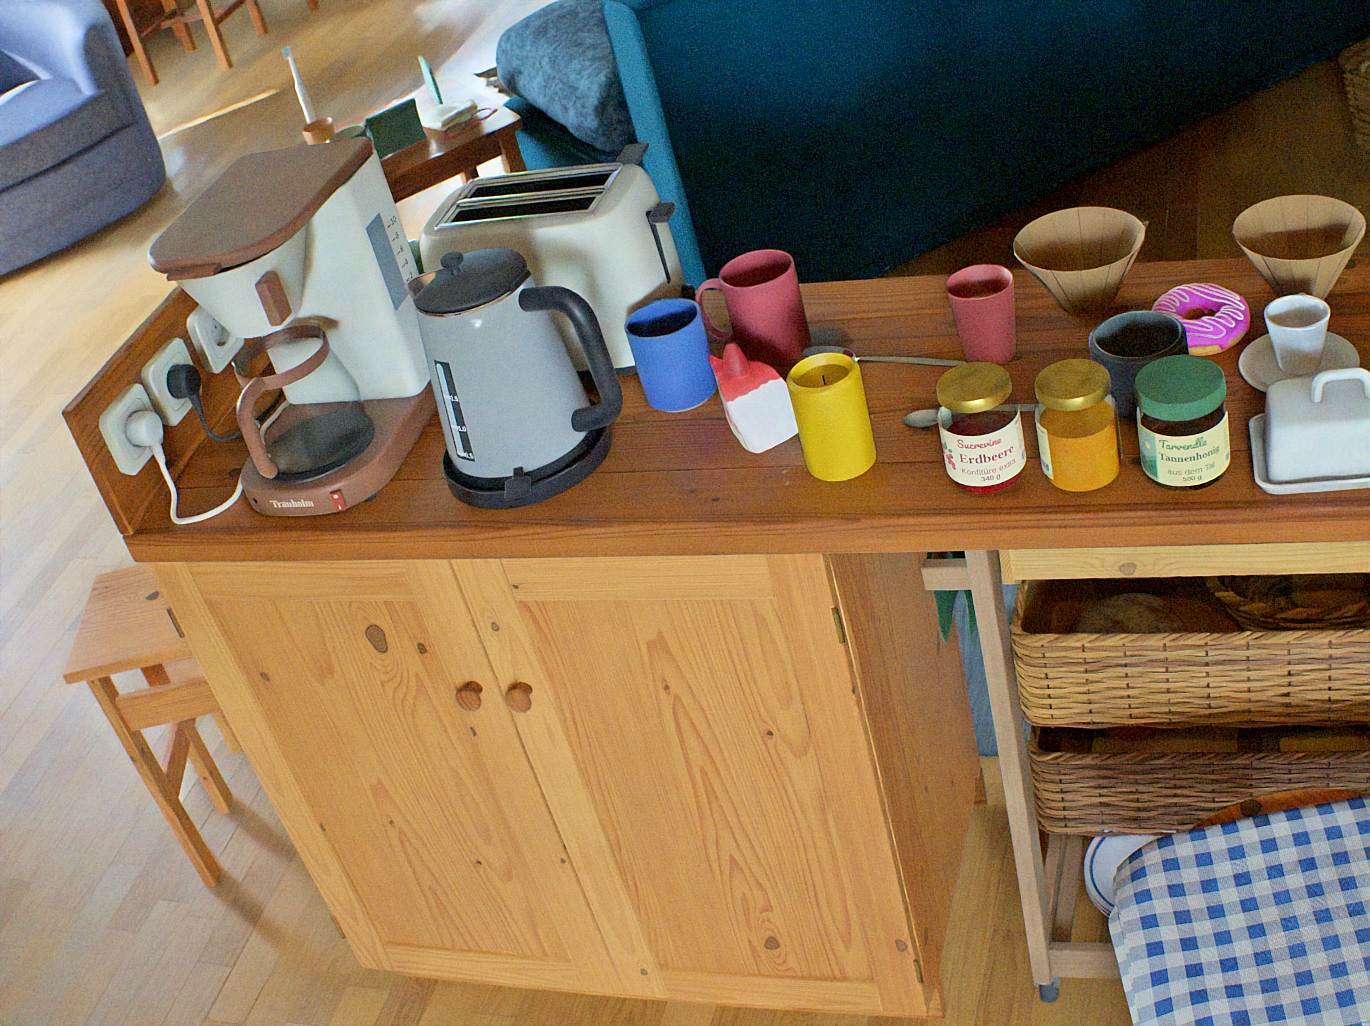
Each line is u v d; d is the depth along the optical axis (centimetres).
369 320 181.3
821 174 325.1
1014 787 181.6
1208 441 143.3
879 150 329.3
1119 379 154.3
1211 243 349.6
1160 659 167.8
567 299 161.3
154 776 247.6
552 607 175.8
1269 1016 128.7
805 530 158.3
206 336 196.6
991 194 347.4
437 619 180.7
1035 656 172.1
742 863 192.8
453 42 581.4
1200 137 390.9
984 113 337.9
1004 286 171.1
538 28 361.5
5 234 497.5
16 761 299.8
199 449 197.8
